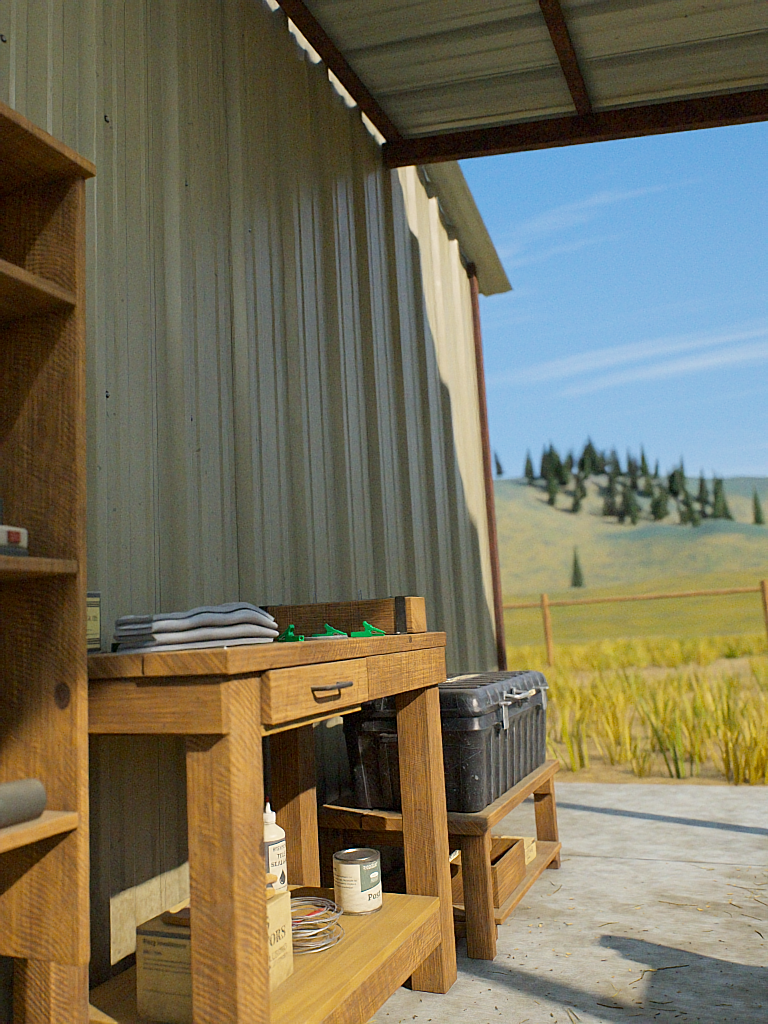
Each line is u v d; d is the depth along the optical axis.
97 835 1.646
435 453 3.865
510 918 2.413
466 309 4.632
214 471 2.207
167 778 1.898
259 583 2.292
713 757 4.329
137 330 1.976
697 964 2.023
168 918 1.438
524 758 2.659
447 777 2.241
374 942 1.704
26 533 1.268
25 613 1.321
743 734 4.031
